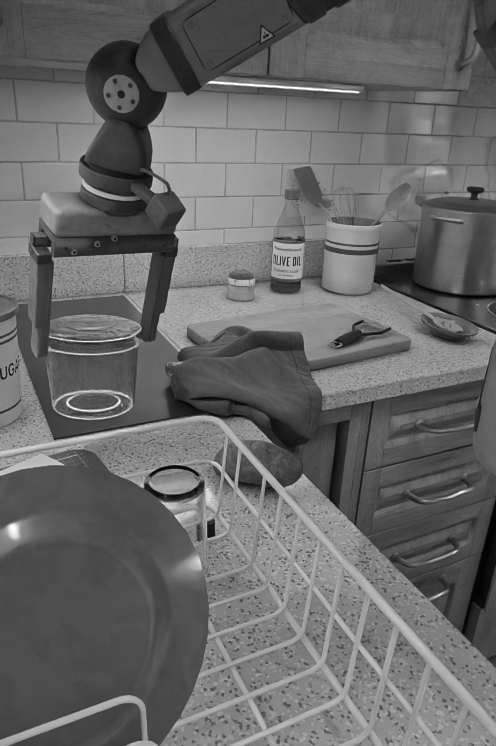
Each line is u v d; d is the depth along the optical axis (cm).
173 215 53.3
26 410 86.4
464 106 164.2
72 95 121.6
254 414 86.6
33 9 86.4
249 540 62.9
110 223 58.8
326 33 106.7
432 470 119.4
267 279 156.5
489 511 133.8
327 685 47.5
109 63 50.6
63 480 38.1
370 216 164.5
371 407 105.8
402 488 118.1
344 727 44.4
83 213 56.7
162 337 114.9
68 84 120.5
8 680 34.2
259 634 51.8
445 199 151.6
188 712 44.9
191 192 140.0
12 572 35.0
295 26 49.3
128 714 37.2
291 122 144.2
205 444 80.2
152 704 38.6
